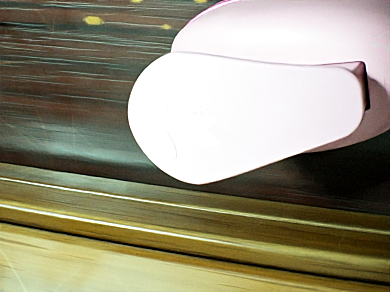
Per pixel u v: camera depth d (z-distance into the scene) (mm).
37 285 194
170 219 206
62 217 211
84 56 231
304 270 189
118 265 190
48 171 238
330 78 156
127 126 233
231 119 162
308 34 168
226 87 160
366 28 166
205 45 183
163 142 169
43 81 239
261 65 157
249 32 174
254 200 217
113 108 233
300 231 198
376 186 211
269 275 179
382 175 210
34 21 234
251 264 194
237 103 161
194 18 206
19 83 242
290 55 170
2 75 244
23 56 239
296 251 189
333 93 157
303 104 158
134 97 170
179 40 194
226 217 207
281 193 222
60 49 234
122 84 230
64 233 212
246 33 174
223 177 166
